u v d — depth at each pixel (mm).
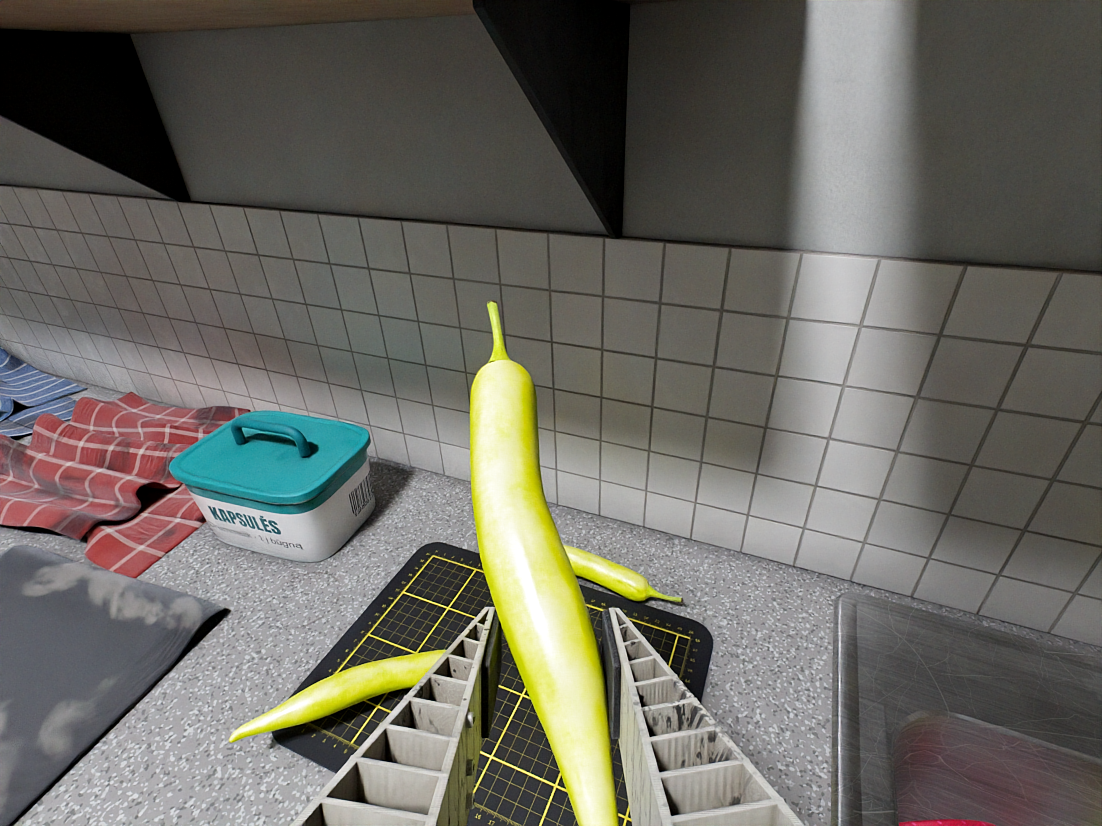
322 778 397
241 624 509
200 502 564
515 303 522
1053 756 404
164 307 735
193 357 766
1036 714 421
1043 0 307
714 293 445
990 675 447
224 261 647
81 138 529
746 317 444
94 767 408
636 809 112
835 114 366
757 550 556
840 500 493
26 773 401
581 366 528
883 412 440
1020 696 432
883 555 504
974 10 319
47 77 499
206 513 573
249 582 550
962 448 431
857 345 423
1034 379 389
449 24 431
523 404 195
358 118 501
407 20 442
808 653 469
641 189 436
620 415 539
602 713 145
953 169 357
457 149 479
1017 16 314
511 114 446
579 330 509
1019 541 450
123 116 556
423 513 629
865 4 335
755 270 424
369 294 586
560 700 142
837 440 466
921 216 376
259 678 463
